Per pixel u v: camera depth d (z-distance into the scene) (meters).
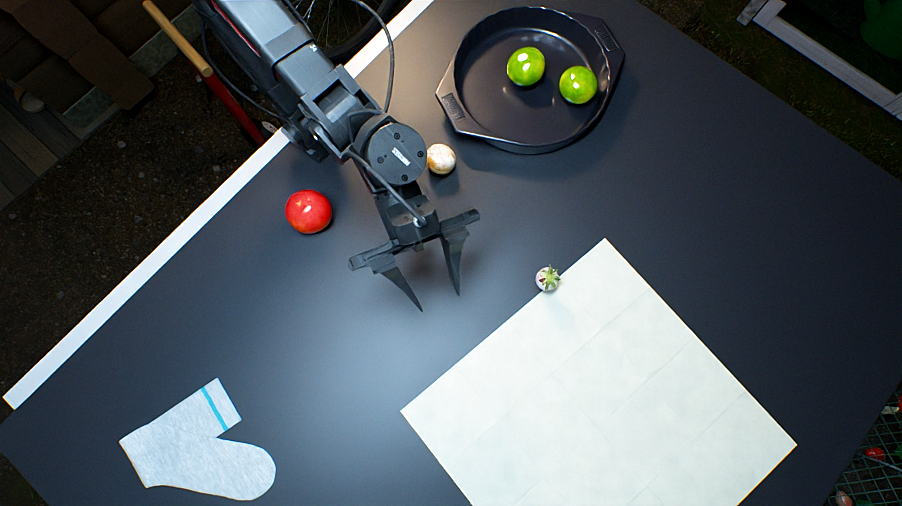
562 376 0.748
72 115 1.664
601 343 0.760
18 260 1.628
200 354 0.755
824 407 0.739
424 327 0.765
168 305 0.772
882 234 0.802
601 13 0.897
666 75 0.868
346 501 0.707
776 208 0.812
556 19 0.855
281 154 0.831
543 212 0.809
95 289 1.606
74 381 0.745
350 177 0.822
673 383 0.746
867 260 0.792
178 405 0.735
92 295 1.601
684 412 0.737
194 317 0.768
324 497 0.708
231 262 0.788
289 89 0.528
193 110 1.756
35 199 1.672
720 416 0.735
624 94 0.859
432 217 0.492
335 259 0.790
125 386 0.743
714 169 0.827
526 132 0.837
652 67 0.872
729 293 0.779
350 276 0.783
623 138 0.840
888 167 1.711
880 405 0.740
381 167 0.487
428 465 0.719
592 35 0.833
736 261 0.791
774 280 0.784
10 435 0.727
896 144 1.732
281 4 0.493
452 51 0.878
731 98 0.858
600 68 0.840
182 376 0.747
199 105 1.761
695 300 0.776
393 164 0.490
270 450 0.723
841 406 0.739
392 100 0.855
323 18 1.845
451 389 0.743
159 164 1.708
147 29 1.665
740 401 0.740
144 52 1.716
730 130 0.844
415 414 0.735
